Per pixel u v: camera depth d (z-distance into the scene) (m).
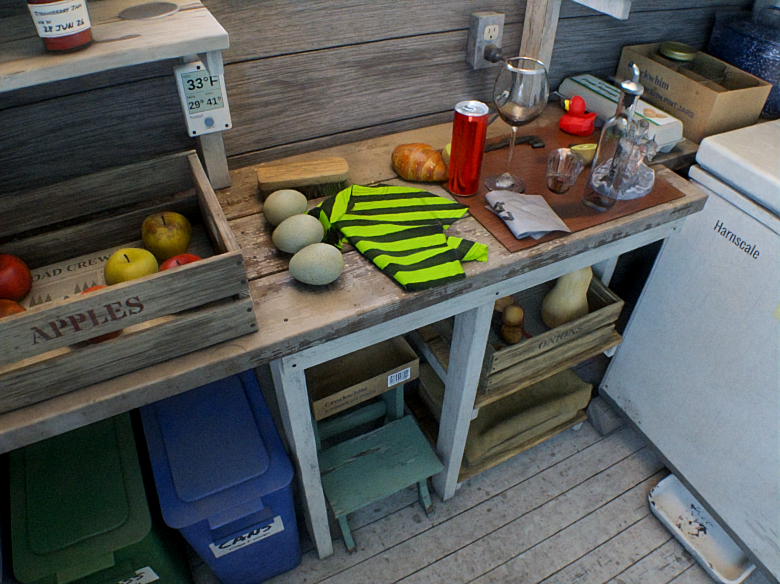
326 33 0.973
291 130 1.066
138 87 0.883
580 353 1.299
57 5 0.536
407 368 1.203
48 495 0.951
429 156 0.978
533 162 1.060
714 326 1.168
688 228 1.158
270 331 0.721
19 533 0.901
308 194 0.949
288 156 1.099
